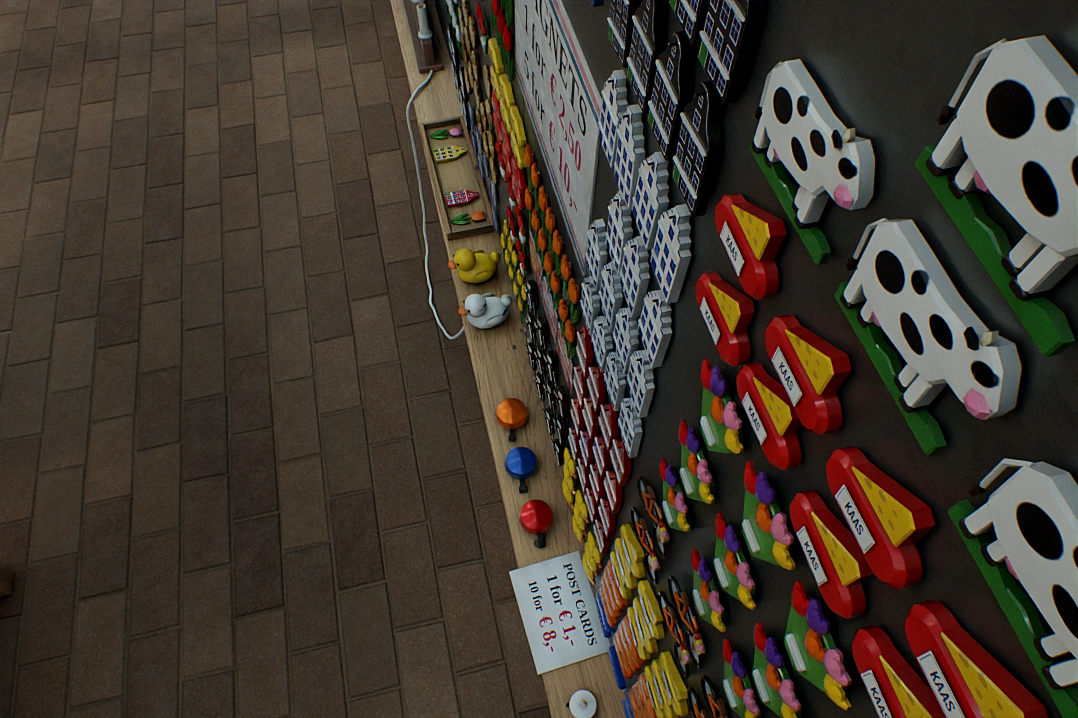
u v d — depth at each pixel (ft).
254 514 5.343
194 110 7.522
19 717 4.653
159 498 5.398
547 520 3.702
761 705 1.531
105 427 5.689
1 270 6.477
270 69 7.854
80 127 7.391
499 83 3.115
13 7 8.386
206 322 6.191
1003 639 0.754
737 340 1.207
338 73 7.826
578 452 3.130
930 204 0.731
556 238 2.603
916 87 0.718
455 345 6.086
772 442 1.122
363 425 5.708
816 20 0.858
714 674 1.833
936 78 0.689
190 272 6.460
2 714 4.662
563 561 3.683
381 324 6.189
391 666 4.816
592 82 1.826
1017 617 0.697
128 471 5.506
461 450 5.608
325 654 4.851
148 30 8.183
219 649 4.865
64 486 5.442
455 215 4.835
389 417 5.744
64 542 5.228
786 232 1.028
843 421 0.979
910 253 0.731
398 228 6.729
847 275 0.901
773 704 1.399
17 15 8.311
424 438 5.652
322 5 8.427
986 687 0.742
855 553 0.969
